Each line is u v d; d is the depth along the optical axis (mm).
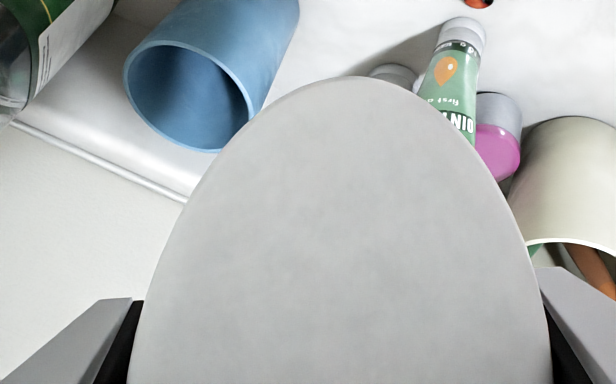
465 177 79
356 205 78
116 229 382
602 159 356
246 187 79
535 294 78
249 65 326
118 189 398
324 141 80
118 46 434
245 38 330
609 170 351
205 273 78
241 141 81
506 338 76
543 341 78
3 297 341
